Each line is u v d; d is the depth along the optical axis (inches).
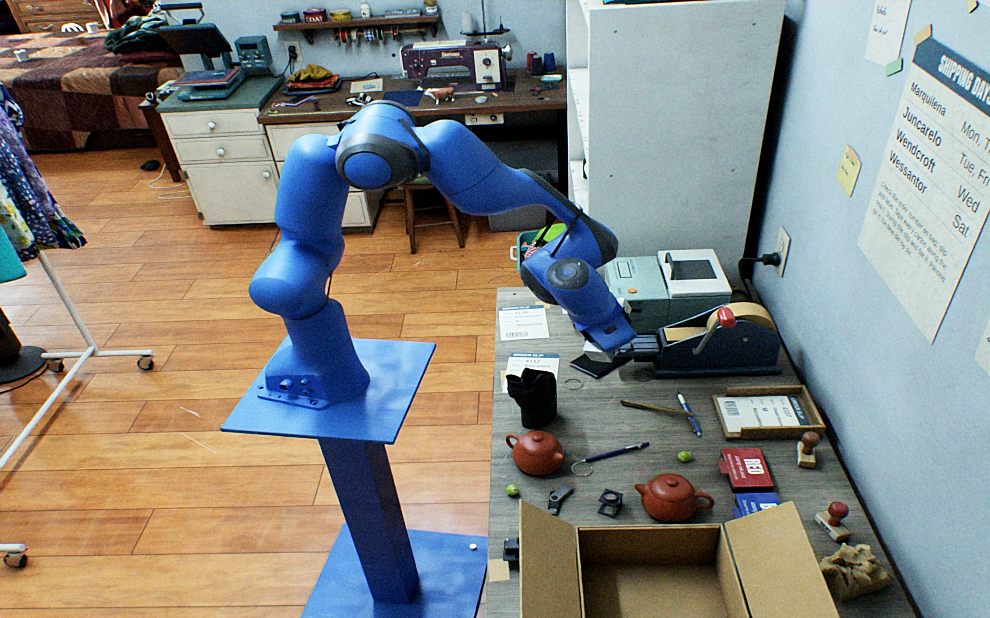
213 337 130.18
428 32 153.24
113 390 119.44
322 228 51.22
